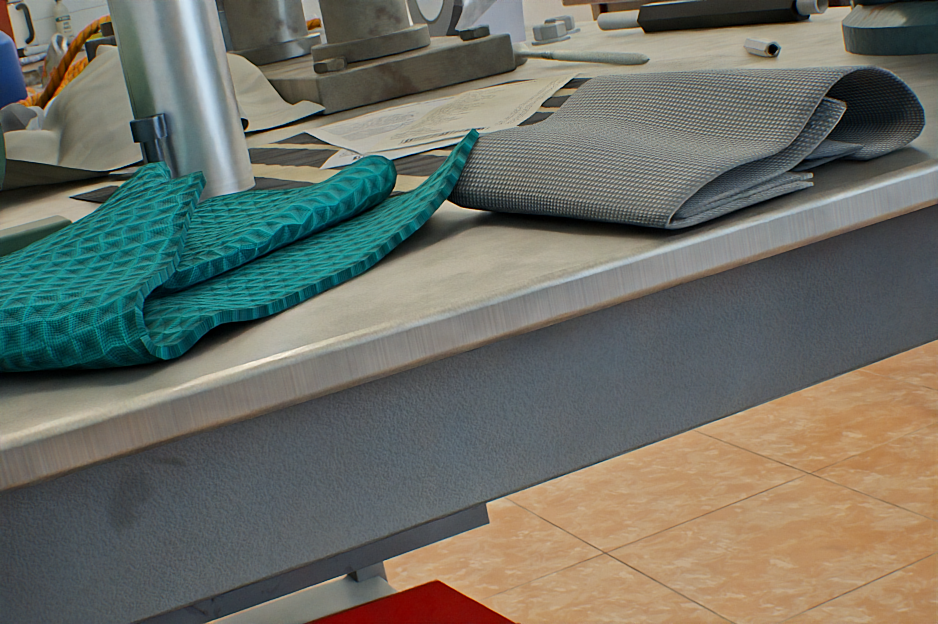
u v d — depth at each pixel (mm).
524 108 662
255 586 1387
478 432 388
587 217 389
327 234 446
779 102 400
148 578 358
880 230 432
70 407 321
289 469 369
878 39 625
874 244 431
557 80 753
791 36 769
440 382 382
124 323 337
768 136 393
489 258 383
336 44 873
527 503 2656
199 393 322
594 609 2196
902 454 2520
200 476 360
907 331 441
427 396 381
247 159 586
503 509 2651
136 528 355
